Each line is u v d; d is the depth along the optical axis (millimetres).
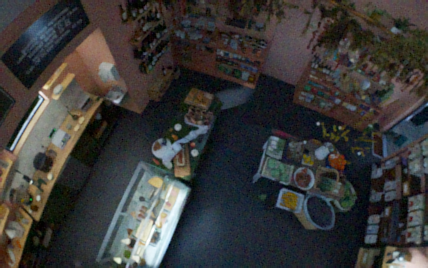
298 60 4060
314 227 2978
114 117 3987
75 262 2793
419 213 2057
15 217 2221
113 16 2268
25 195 2252
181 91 4540
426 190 1986
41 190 2497
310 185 2804
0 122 1199
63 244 2912
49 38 1470
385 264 2156
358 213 3420
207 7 3678
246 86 4680
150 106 4337
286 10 3127
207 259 3063
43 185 2558
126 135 4009
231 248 3162
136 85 3644
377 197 3360
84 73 3234
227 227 3324
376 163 3934
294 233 3283
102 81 3290
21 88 1370
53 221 2729
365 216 3384
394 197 2844
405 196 2636
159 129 4098
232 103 4445
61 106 2936
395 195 3055
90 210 3285
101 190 3477
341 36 1580
